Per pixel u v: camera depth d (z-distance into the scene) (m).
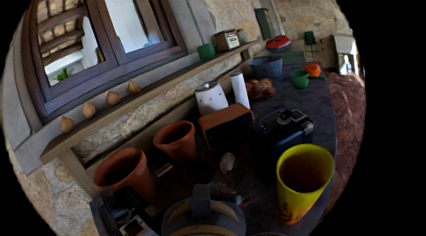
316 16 1.862
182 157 0.360
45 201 0.251
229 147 0.385
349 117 0.897
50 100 0.426
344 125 0.895
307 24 2.163
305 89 0.474
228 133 0.380
